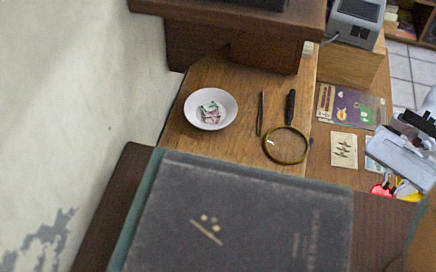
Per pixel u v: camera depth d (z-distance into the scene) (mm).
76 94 408
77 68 398
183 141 755
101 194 531
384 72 1519
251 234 410
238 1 456
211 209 428
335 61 1379
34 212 365
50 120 366
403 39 2855
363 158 1263
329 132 1327
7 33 277
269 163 727
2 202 311
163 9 474
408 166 817
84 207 482
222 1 461
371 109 1387
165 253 396
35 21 309
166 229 412
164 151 492
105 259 475
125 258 406
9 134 306
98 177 510
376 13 1244
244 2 455
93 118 461
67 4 351
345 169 1236
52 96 361
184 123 782
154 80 666
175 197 436
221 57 903
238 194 439
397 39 2872
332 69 1413
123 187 539
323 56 1376
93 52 426
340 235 409
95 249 482
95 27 417
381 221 510
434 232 280
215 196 438
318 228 414
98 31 426
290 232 412
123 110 553
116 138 548
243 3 456
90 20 402
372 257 479
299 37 457
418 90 2598
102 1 419
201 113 788
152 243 402
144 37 575
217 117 781
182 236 408
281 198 437
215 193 440
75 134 424
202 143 753
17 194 332
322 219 421
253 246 402
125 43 510
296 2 471
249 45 813
